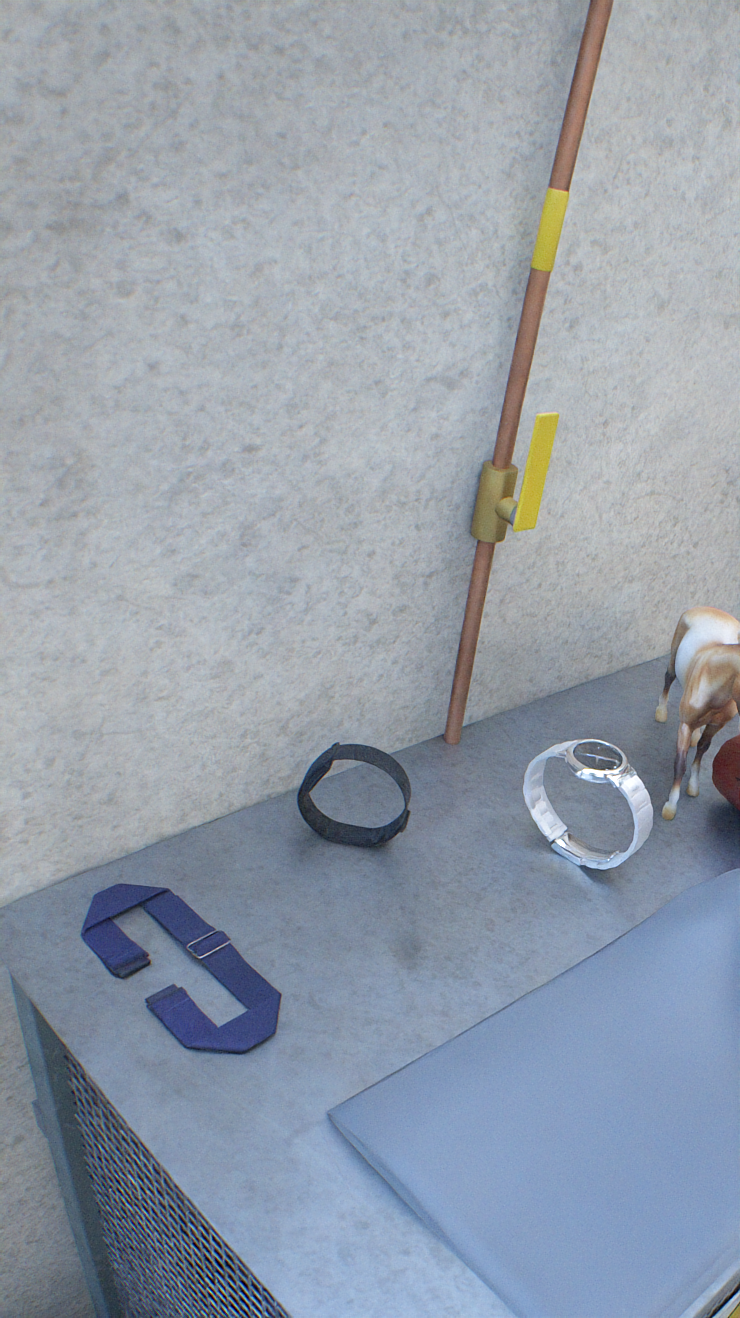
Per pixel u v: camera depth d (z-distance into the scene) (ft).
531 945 2.282
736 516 3.305
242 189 1.518
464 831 2.509
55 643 1.762
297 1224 1.656
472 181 1.839
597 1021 2.108
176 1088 1.779
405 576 2.369
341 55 1.487
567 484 2.607
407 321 1.941
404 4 1.503
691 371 2.701
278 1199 1.679
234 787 2.331
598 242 2.177
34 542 1.617
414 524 2.293
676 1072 2.100
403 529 2.277
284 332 1.751
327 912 2.196
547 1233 1.761
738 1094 2.105
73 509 1.640
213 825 2.300
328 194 1.639
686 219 2.329
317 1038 1.947
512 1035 2.024
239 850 2.263
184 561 1.884
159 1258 2.283
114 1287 2.770
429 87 1.641
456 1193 1.751
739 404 2.954
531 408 2.349
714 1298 1.781
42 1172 2.500
